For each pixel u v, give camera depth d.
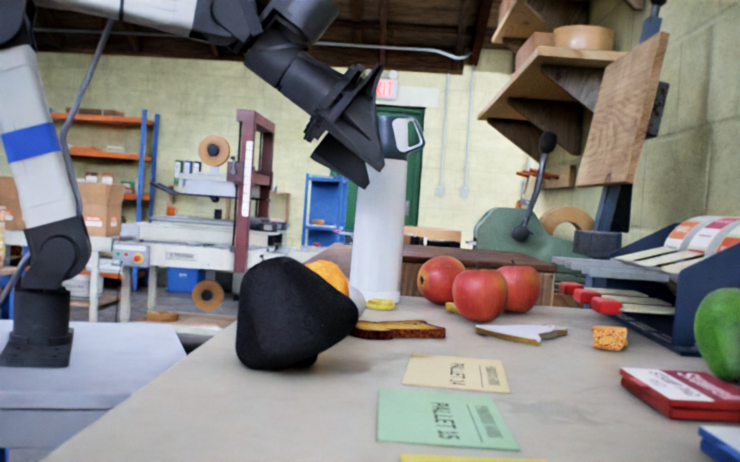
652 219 1.832
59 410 0.758
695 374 0.650
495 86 8.461
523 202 8.431
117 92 8.643
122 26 8.109
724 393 0.581
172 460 0.405
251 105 8.585
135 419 0.473
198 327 5.094
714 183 1.474
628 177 1.370
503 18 3.004
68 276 0.911
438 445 0.462
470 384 0.626
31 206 0.900
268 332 0.618
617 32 2.244
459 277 0.981
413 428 0.491
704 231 1.009
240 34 0.936
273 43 0.959
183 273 8.310
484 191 8.517
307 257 5.006
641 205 1.924
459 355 0.757
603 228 1.542
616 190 1.538
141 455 0.409
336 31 8.363
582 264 0.984
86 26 8.624
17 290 0.919
